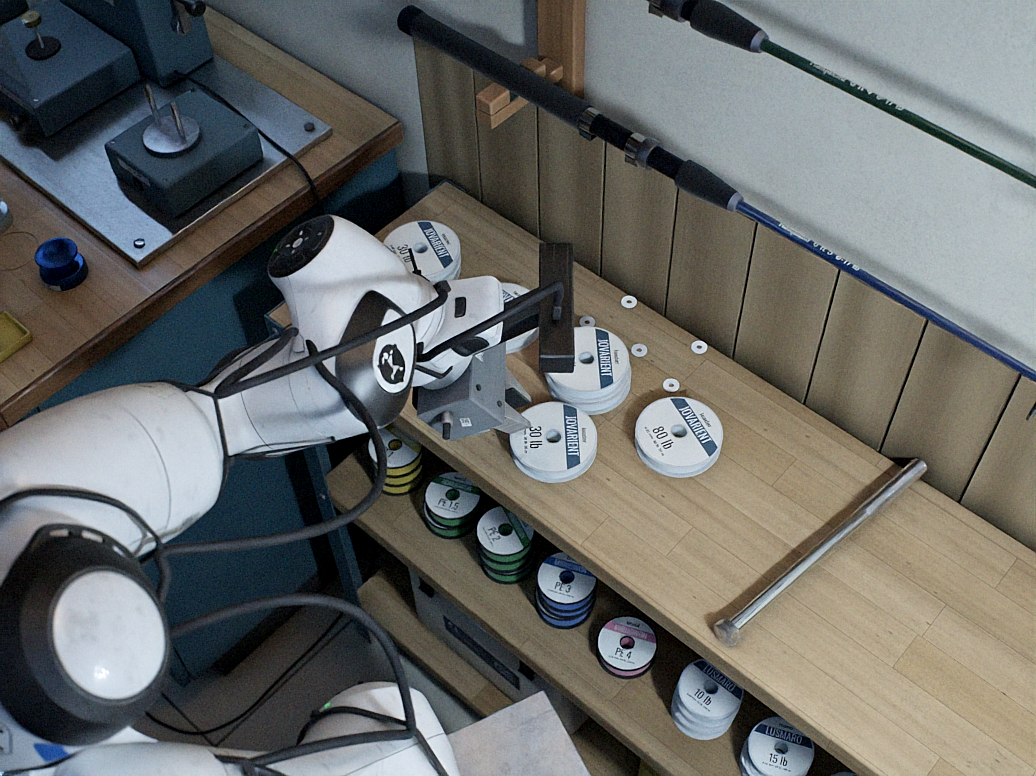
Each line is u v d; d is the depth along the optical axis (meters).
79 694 0.612
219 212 1.428
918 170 1.003
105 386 1.396
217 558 1.769
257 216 1.423
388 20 1.405
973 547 1.188
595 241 1.395
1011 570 1.171
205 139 1.415
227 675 1.999
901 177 1.021
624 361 1.294
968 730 1.077
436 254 1.396
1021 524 1.186
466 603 1.562
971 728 1.078
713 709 1.389
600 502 1.233
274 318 1.395
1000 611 1.145
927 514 1.212
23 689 0.607
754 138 1.115
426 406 1.122
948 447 1.192
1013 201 0.955
